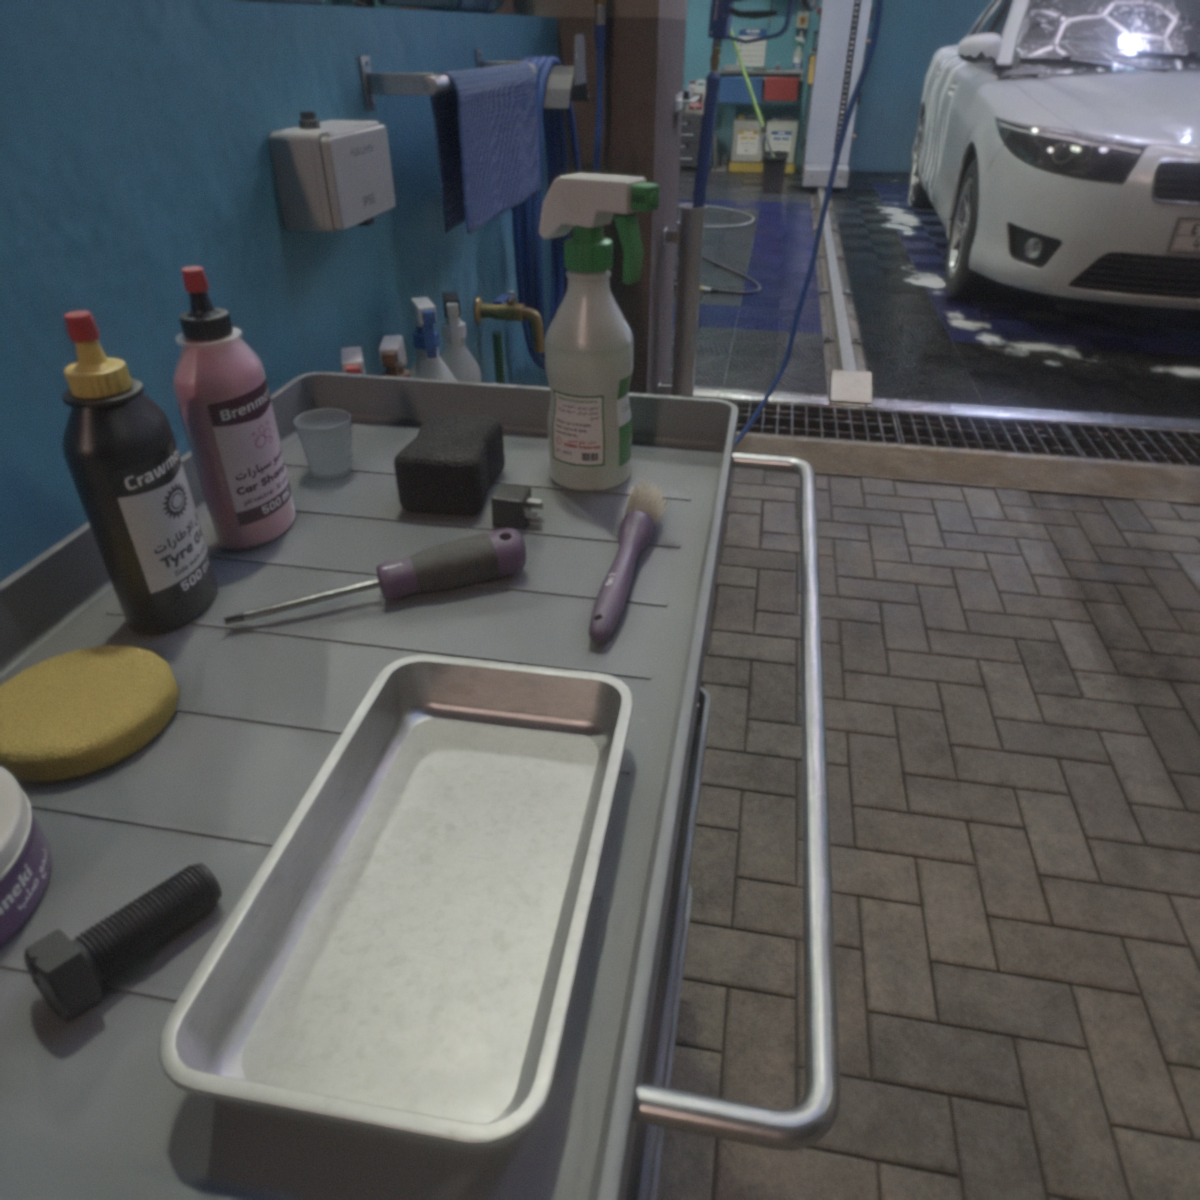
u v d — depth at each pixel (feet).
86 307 2.219
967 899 4.558
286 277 3.122
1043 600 6.951
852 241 18.415
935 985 4.155
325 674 1.709
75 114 2.120
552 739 1.536
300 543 2.143
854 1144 3.556
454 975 1.152
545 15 6.277
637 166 6.714
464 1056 1.062
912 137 26.854
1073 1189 3.421
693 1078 3.779
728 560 7.463
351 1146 0.988
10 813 1.222
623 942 1.210
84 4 2.112
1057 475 8.896
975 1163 3.498
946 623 6.676
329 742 1.546
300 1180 0.959
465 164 3.790
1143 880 4.665
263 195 2.929
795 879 4.686
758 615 6.764
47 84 2.031
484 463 2.269
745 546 7.667
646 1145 1.878
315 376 2.763
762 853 4.811
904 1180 3.446
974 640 6.492
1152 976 4.191
